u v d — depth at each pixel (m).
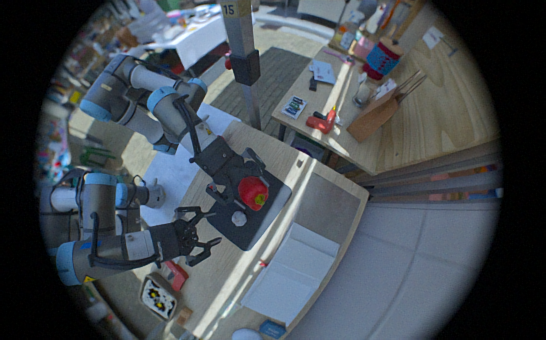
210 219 0.400
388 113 0.268
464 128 0.106
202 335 0.282
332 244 0.374
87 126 1.497
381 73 0.450
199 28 0.782
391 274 0.210
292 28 1.931
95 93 0.115
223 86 1.472
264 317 0.317
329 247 0.372
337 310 0.273
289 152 0.456
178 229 0.206
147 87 0.202
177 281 0.326
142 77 0.181
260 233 0.390
